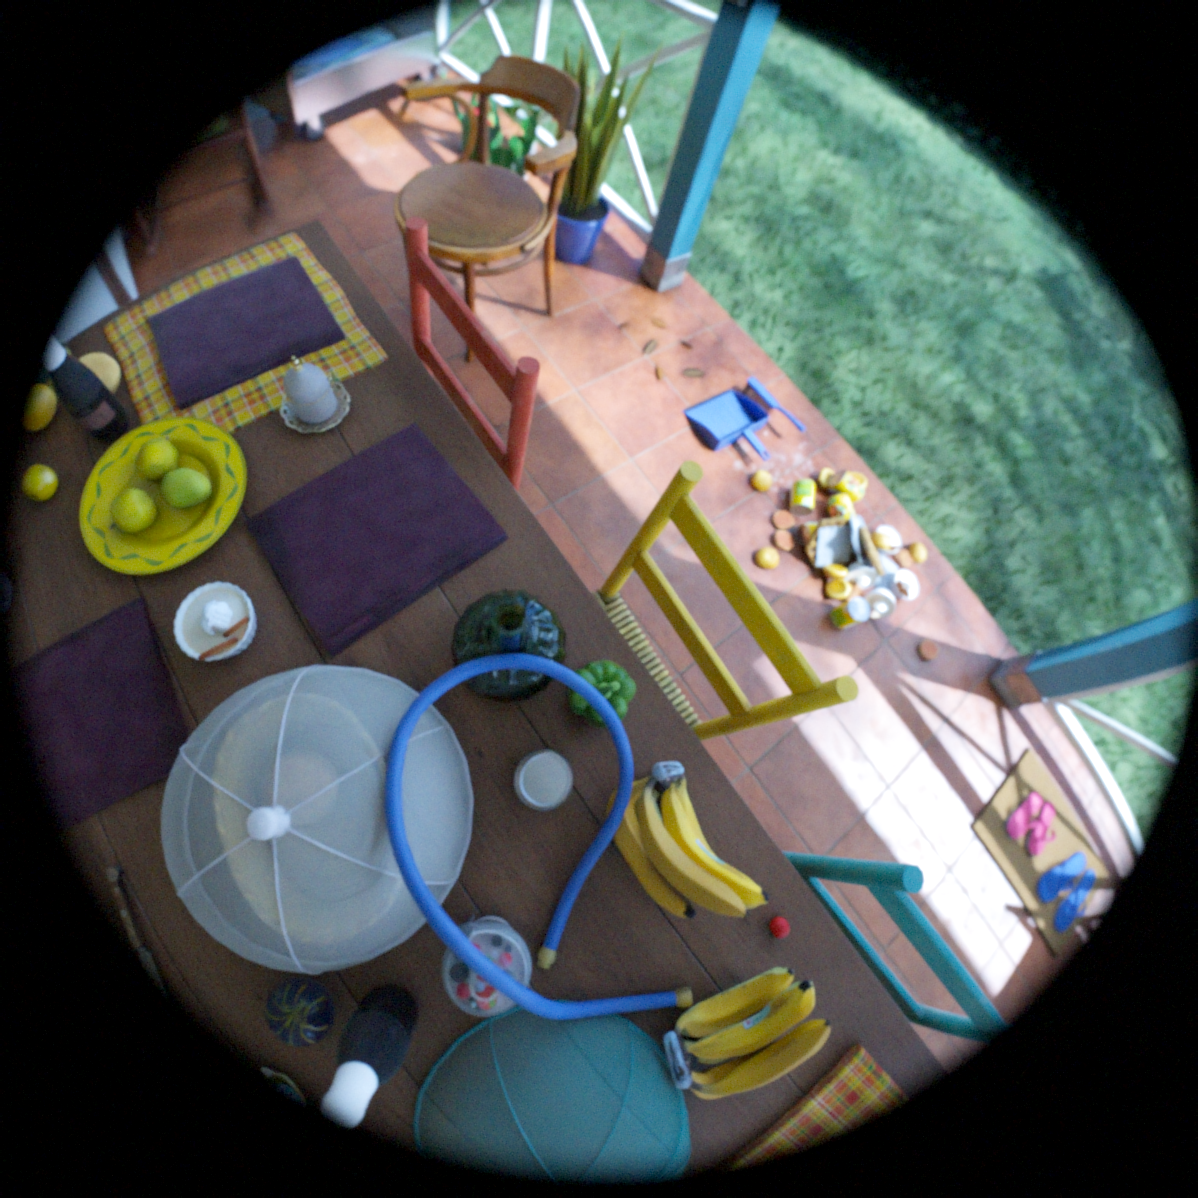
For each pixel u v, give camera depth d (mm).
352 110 2227
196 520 701
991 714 1666
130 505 637
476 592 743
